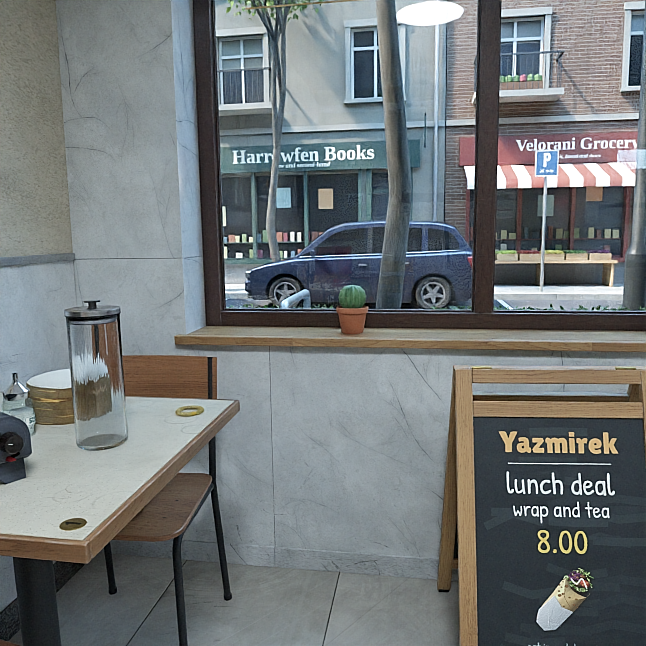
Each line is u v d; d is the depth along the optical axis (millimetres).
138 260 1994
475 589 1417
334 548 2039
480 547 1438
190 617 1807
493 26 1880
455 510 1752
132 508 928
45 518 871
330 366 1942
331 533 2032
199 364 1787
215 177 2103
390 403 1928
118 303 2030
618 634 1378
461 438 1477
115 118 1932
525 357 1836
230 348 1989
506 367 1528
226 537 2101
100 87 1924
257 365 1983
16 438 964
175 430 1264
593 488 1435
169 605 1867
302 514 2039
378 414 1940
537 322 1997
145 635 1725
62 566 1968
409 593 1914
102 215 1991
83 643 1691
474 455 1474
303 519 2041
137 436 1228
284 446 2011
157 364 1814
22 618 1230
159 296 2002
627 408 1451
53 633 1256
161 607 1857
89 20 1896
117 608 1853
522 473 1456
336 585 1969
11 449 959
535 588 1411
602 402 1460
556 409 1467
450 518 1767
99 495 948
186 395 1798
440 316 2047
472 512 1446
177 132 1912
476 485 1462
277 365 1971
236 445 2040
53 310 1924
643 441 1442
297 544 2060
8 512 891
